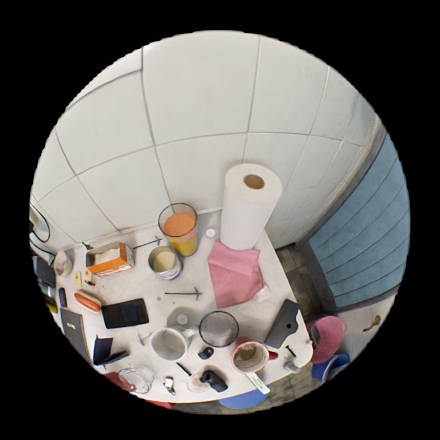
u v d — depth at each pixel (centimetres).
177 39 9.8
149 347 29.5
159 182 35.8
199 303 37.5
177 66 15.3
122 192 33.7
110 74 10.7
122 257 35.7
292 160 42.9
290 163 43.8
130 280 39.1
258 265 43.5
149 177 33.5
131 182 32.5
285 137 34.7
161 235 47.4
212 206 50.8
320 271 99.0
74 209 30.1
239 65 17.3
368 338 40.9
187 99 21.5
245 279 41.2
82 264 39.3
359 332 53.4
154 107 20.7
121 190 33.1
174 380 24.6
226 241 41.9
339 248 78.7
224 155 35.3
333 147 41.4
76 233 37.2
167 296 37.9
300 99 25.0
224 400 36.0
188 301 37.6
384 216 43.1
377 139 33.5
